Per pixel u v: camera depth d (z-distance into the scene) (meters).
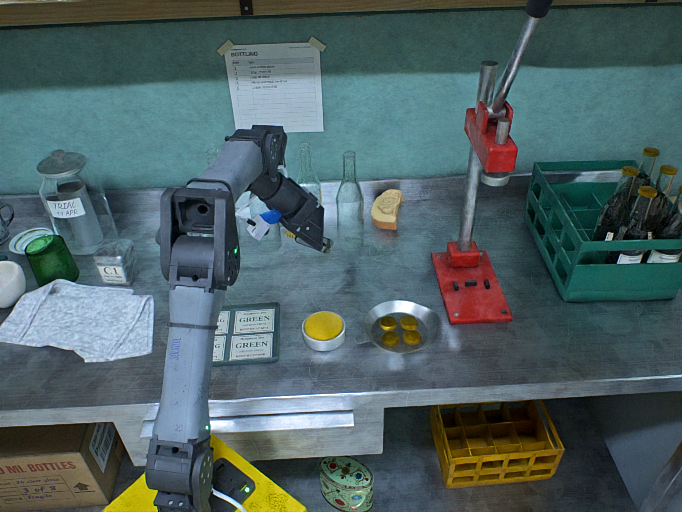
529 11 0.681
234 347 0.987
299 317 1.052
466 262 1.126
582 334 1.000
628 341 0.984
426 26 1.129
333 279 1.138
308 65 1.166
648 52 1.184
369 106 1.231
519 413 1.663
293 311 1.065
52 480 1.375
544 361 0.952
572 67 1.197
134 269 1.143
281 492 0.780
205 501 0.692
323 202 1.363
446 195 1.368
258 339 1.001
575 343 0.984
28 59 1.130
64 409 0.900
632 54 1.185
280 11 1.083
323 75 1.183
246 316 1.049
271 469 1.542
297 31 1.123
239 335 1.013
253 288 1.121
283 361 0.966
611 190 1.250
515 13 1.121
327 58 1.160
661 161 1.355
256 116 1.231
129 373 0.952
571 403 1.694
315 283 1.130
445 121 1.263
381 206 1.281
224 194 0.681
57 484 1.388
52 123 1.219
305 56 1.154
